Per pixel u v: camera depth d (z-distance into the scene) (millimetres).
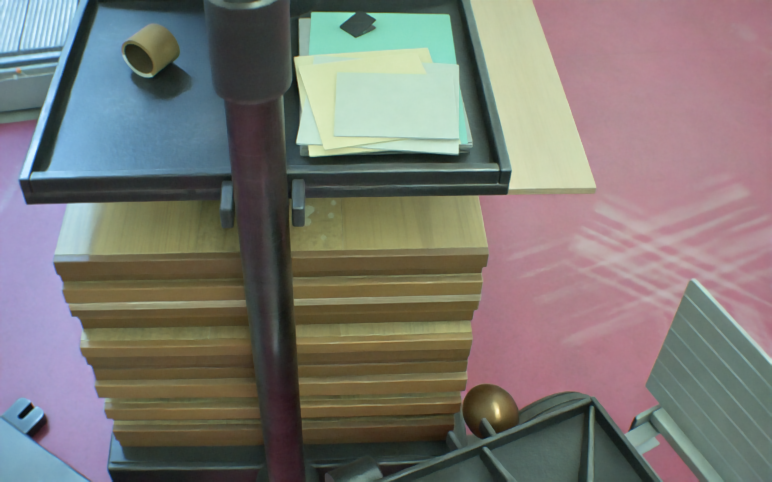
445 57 1135
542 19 2464
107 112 1061
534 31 1561
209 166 1001
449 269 1123
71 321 1684
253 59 768
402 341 1195
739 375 1107
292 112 1071
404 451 1407
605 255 1858
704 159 2085
